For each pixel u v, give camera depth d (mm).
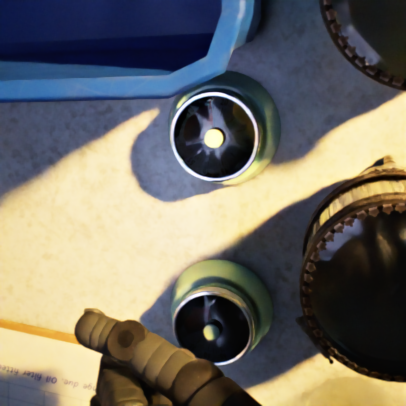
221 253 378
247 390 403
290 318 381
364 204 269
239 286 362
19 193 397
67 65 268
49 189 391
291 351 388
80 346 417
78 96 210
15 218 403
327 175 350
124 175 377
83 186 385
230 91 327
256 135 321
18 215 402
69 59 307
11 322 425
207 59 197
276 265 373
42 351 425
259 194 362
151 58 282
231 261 377
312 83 337
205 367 218
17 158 390
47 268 409
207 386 210
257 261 375
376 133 338
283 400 399
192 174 335
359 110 336
